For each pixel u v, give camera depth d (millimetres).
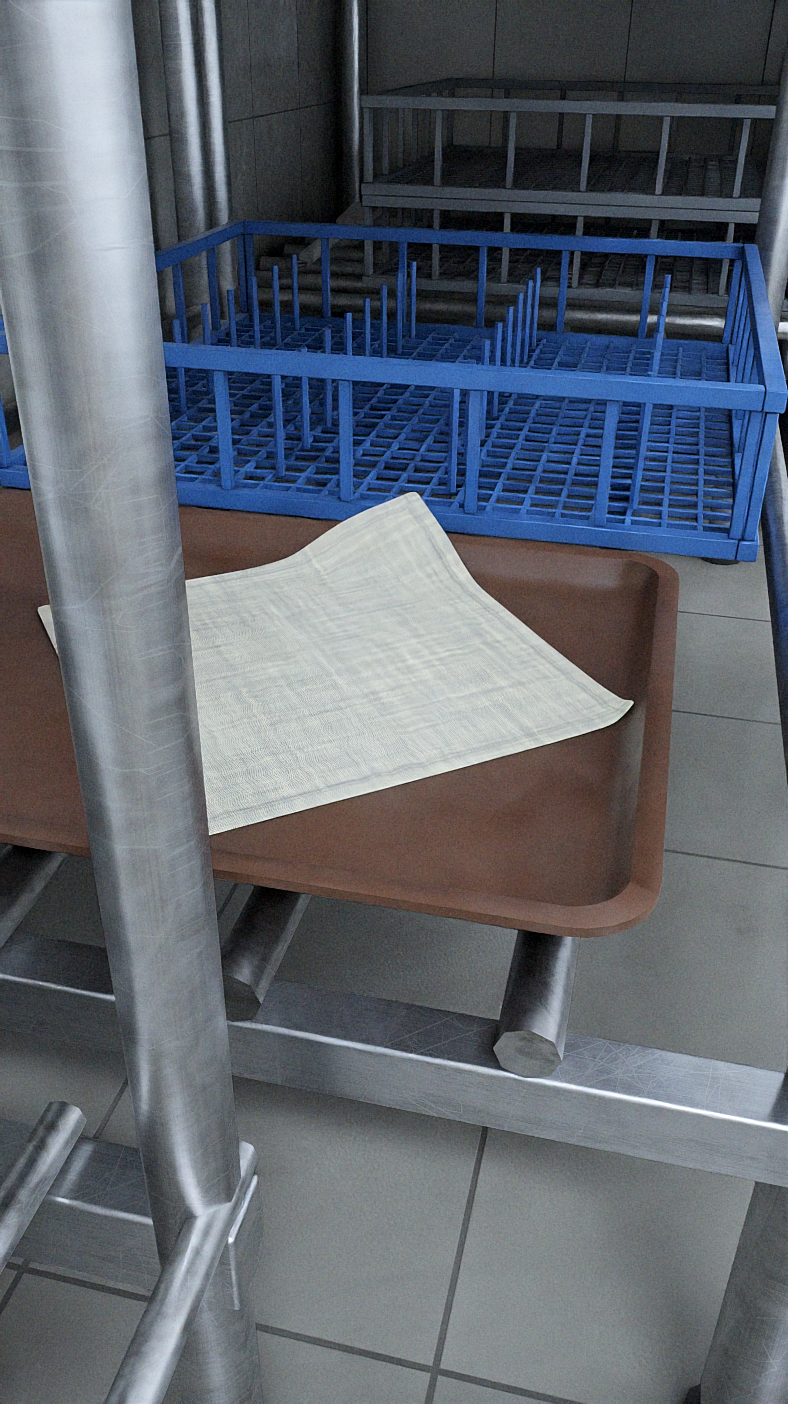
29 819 406
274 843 426
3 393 1000
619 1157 593
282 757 474
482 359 800
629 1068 368
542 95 1738
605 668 545
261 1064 391
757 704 992
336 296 1308
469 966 713
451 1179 581
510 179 1248
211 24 1189
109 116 181
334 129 1815
